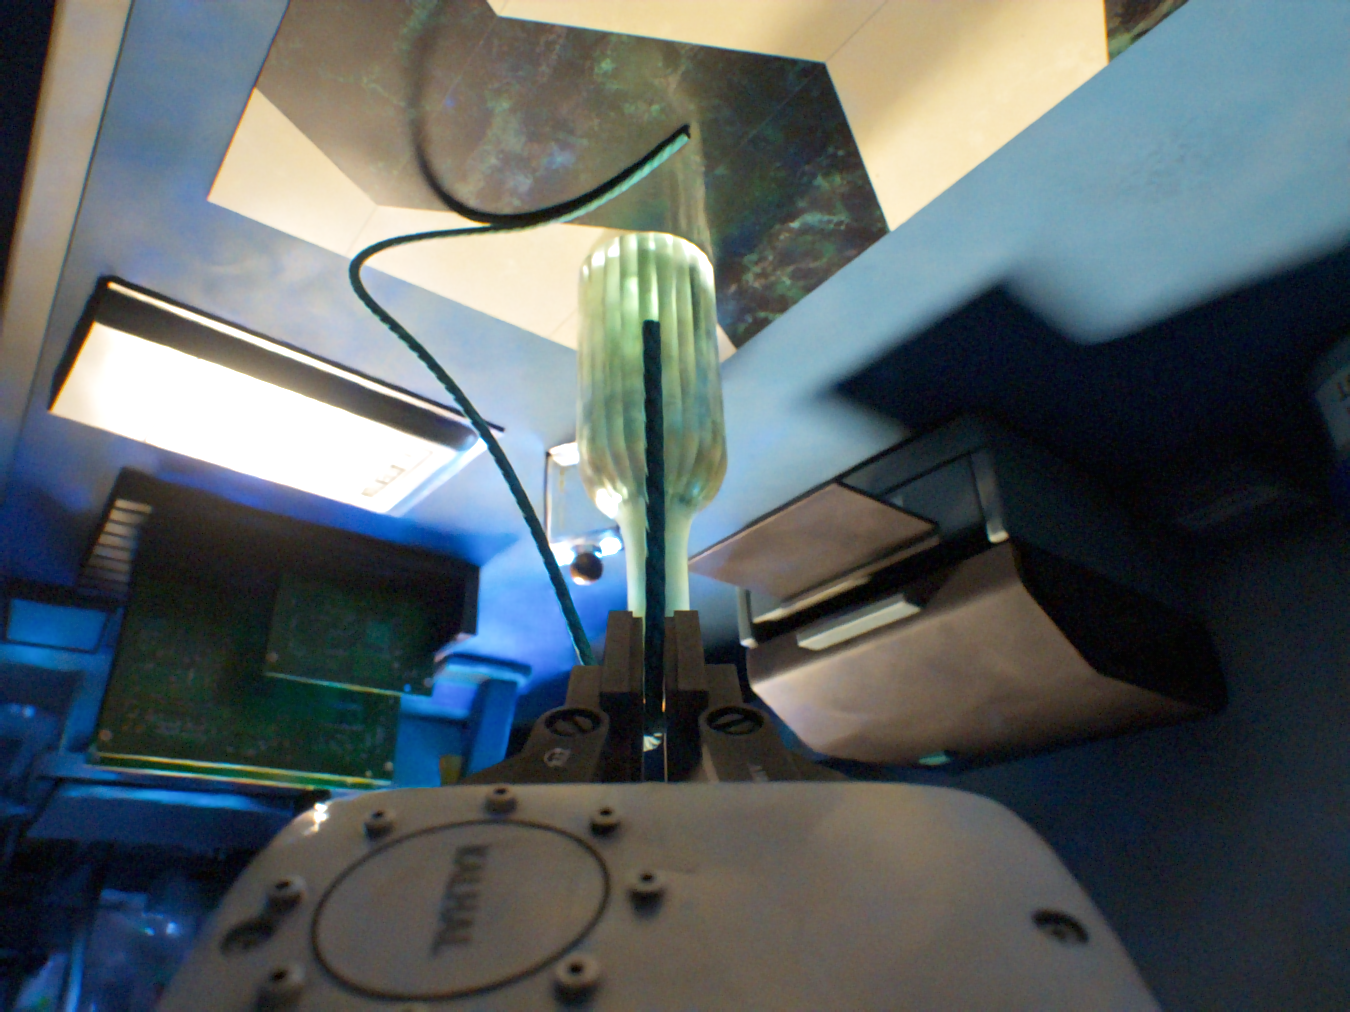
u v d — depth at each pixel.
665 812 0.113
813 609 0.584
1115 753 0.687
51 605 0.679
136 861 1.647
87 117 0.331
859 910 0.093
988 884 0.099
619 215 0.380
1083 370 0.492
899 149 0.355
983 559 0.483
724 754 0.141
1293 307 0.452
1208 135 0.356
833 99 0.334
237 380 0.449
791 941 0.088
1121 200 0.385
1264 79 0.335
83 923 1.547
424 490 0.573
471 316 0.434
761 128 0.344
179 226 0.376
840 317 0.446
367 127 0.336
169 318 0.420
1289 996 0.563
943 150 0.356
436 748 1.013
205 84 0.319
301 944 0.090
